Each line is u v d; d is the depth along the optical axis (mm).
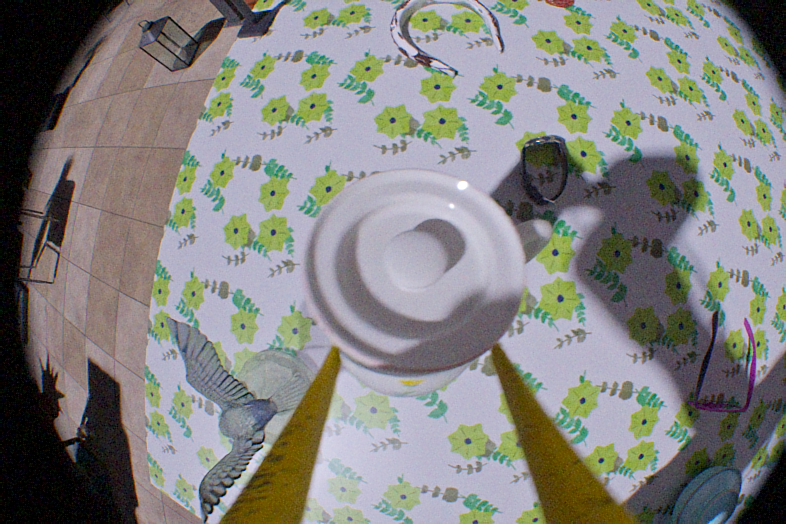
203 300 471
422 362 124
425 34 460
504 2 451
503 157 434
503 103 439
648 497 373
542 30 441
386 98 458
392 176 157
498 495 404
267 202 467
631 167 414
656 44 417
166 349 475
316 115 469
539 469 85
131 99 1572
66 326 1534
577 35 434
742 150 389
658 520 365
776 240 371
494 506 403
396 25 441
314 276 135
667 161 407
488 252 149
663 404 385
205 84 1477
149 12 1673
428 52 457
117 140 1555
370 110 460
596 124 423
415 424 424
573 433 399
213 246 474
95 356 1471
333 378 138
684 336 389
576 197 420
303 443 93
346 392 436
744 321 372
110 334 1456
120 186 1513
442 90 450
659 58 416
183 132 1467
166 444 467
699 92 404
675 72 411
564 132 427
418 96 453
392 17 469
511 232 149
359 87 465
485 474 408
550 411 406
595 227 415
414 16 465
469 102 445
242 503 64
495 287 140
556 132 429
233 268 467
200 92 1476
